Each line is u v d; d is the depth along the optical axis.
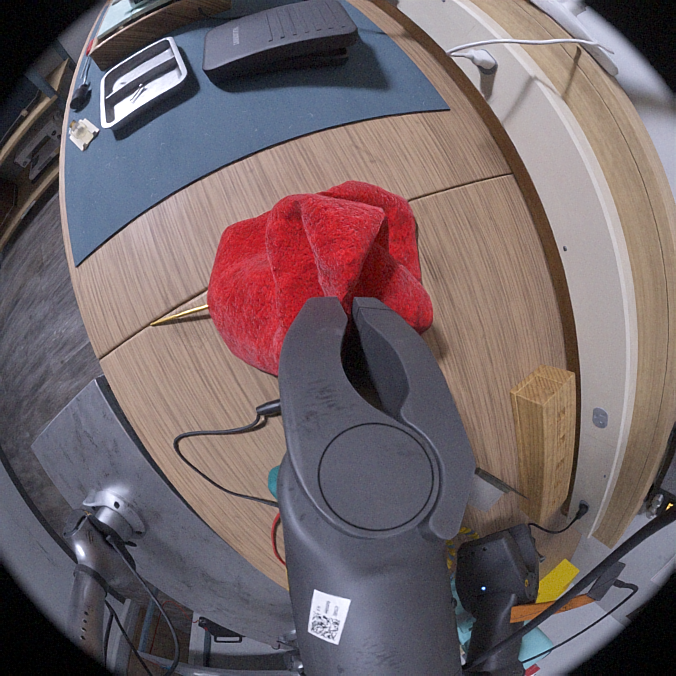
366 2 0.194
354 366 0.159
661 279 0.122
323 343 0.117
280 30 0.144
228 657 0.635
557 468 0.264
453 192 0.252
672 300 0.112
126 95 0.158
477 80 0.182
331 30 0.145
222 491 0.239
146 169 0.188
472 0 0.094
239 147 0.205
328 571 0.065
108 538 0.191
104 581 0.123
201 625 0.723
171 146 0.190
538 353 0.297
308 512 0.078
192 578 0.306
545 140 0.165
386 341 0.124
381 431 0.090
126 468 0.272
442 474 0.081
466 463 0.083
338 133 0.224
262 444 0.242
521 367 0.293
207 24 0.158
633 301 0.166
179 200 0.204
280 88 0.202
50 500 0.856
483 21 0.104
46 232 0.773
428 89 0.230
